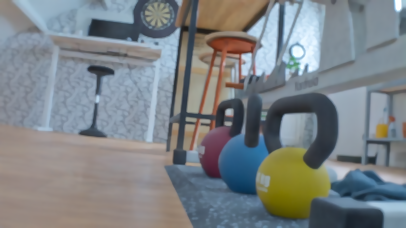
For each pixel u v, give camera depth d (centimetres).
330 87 60.5
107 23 404.2
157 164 118.0
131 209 44.7
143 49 374.8
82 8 413.9
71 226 33.2
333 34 59.1
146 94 420.1
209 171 86.2
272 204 44.0
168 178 82.6
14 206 37.1
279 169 43.7
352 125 365.6
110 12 414.2
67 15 409.5
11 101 387.6
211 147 84.7
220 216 42.4
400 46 42.0
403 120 269.9
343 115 386.6
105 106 409.3
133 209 44.9
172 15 430.6
